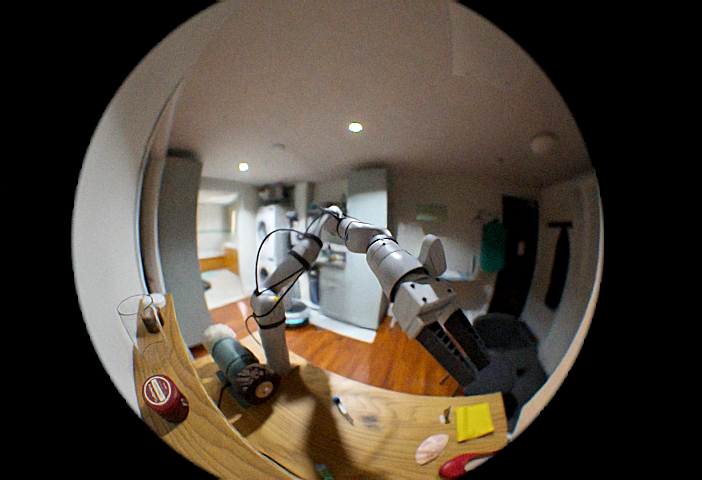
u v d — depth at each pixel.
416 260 0.206
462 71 0.238
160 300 0.188
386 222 1.684
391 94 0.598
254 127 0.903
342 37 0.236
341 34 0.218
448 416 0.149
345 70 0.451
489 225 1.298
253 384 0.215
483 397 0.143
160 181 0.681
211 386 0.230
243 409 0.199
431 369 1.003
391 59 0.336
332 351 1.465
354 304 1.927
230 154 1.264
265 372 0.256
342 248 2.603
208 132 0.764
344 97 0.674
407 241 2.091
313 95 0.650
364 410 0.262
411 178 1.983
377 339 1.664
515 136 0.423
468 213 1.618
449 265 1.800
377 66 0.401
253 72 0.374
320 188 2.738
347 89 0.601
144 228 0.533
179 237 0.954
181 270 0.968
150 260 0.586
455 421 0.117
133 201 0.159
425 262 0.193
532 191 0.923
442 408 0.191
